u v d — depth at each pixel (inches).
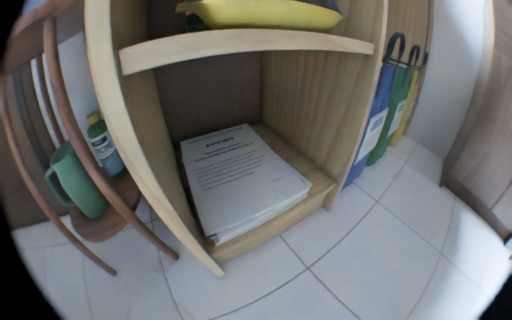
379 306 7.36
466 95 16.22
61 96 3.51
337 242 13.94
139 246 11.76
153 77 12.14
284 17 5.15
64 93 3.68
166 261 11.29
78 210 7.05
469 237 8.54
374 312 7.00
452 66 17.32
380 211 16.31
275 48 5.22
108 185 6.53
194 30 6.19
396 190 18.62
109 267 7.68
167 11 11.20
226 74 17.84
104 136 9.18
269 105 21.09
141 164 3.99
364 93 10.26
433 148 25.13
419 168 21.67
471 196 12.31
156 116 9.30
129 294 6.99
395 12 22.45
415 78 19.88
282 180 13.17
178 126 17.34
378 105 13.71
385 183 19.90
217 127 20.32
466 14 9.78
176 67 14.43
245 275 11.40
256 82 20.45
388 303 7.29
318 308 8.59
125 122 3.29
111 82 2.69
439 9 14.63
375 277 10.02
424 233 12.34
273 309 8.79
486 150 9.38
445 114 21.39
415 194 17.48
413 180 19.68
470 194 12.55
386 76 12.65
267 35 4.83
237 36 4.36
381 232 14.02
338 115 12.78
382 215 15.81
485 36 7.10
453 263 7.24
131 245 11.54
